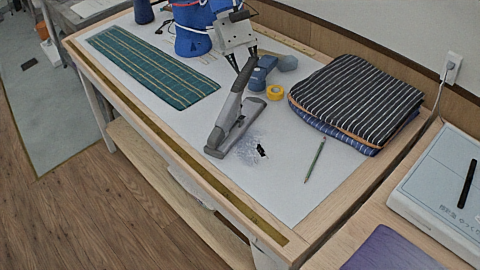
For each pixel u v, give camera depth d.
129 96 1.163
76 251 1.577
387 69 1.140
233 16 0.875
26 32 3.610
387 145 0.952
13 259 1.504
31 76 2.820
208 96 1.141
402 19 0.990
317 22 1.266
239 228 0.917
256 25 1.490
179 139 1.004
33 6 3.685
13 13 4.269
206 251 1.594
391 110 0.959
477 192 0.737
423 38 0.965
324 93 1.023
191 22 1.233
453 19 0.847
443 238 0.686
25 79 2.794
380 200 0.820
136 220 1.725
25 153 2.094
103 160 2.036
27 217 1.716
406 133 0.983
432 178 0.784
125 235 1.658
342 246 0.738
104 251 1.586
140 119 1.074
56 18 2.249
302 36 1.374
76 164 2.016
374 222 0.776
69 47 1.474
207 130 1.027
